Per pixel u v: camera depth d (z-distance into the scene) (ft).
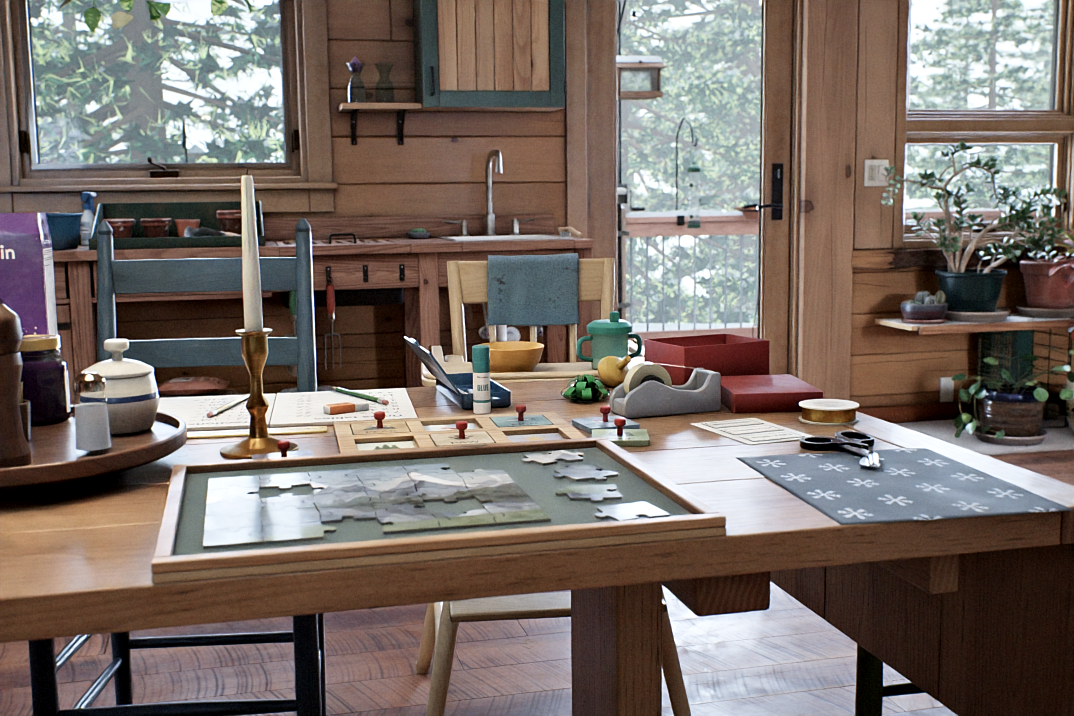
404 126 15.951
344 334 16.128
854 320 17.873
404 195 16.069
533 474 4.315
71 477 4.099
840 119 17.249
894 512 3.850
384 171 15.965
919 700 8.403
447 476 4.260
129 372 4.631
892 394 18.189
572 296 8.433
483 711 8.322
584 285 8.471
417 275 14.328
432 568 3.412
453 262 8.349
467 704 8.439
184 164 15.593
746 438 5.002
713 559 3.617
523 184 16.432
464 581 3.440
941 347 18.276
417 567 3.402
